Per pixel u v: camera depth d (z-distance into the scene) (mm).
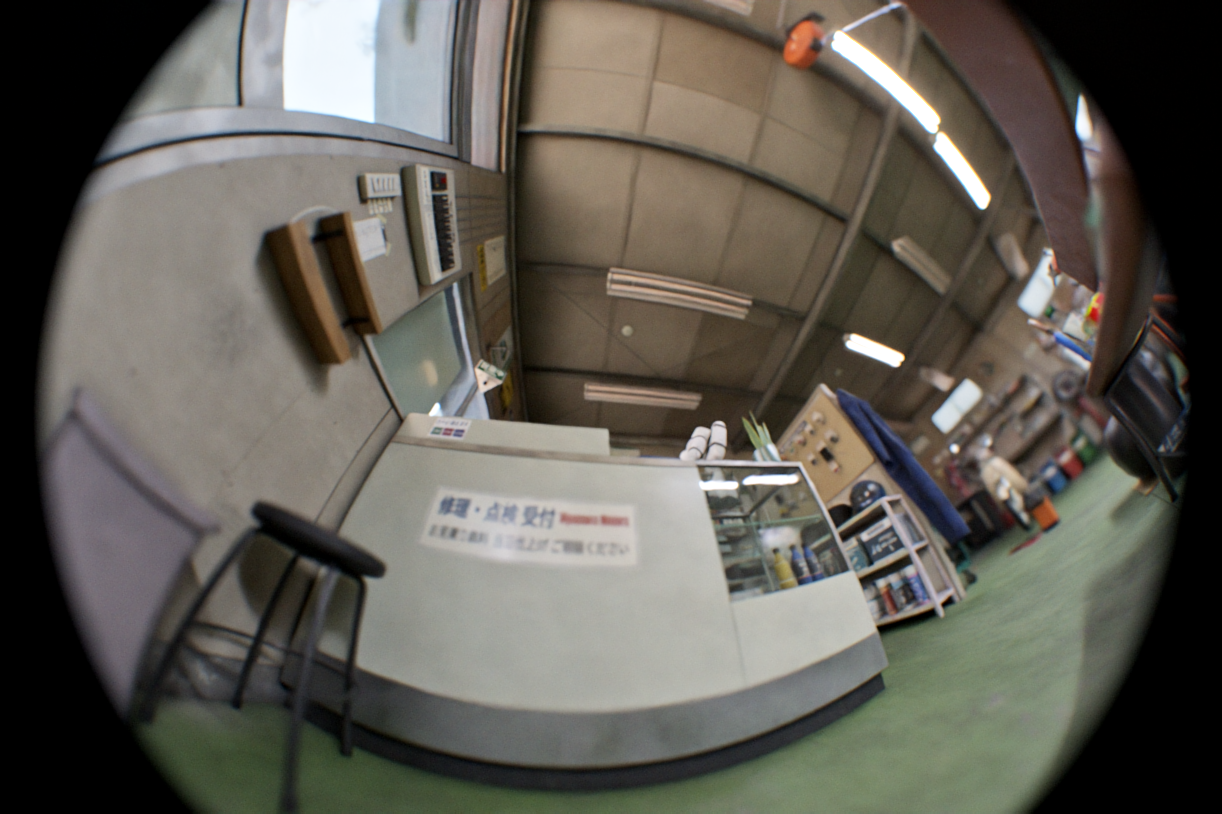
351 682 241
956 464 2186
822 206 1487
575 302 2269
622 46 836
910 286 1880
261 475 297
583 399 3089
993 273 1393
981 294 1660
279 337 325
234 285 192
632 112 1193
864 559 1182
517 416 2753
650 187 1591
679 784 247
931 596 671
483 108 954
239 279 199
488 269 1471
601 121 1240
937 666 272
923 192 1156
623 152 1406
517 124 1156
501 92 907
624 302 2282
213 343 175
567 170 1488
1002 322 1602
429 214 700
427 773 198
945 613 583
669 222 1782
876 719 233
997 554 807
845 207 1496
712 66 901
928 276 1499
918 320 2159
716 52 818
